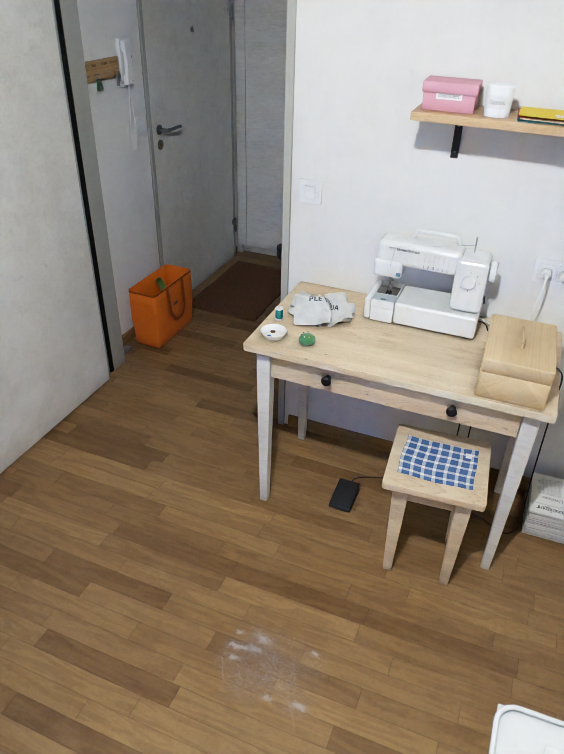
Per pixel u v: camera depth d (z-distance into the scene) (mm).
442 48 1856
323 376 2042
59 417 2844
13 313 2420
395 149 2065
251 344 2045
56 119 2388
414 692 1829
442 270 2045
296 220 2339
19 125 2224
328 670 1883
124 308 3384
